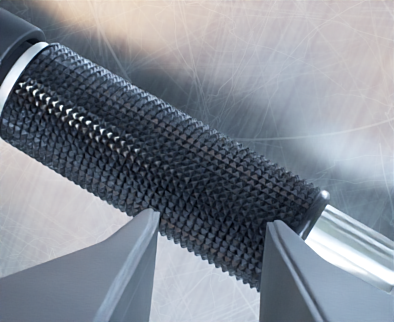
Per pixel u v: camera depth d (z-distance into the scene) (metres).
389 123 0.294
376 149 0.296
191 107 0.295
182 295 0.308
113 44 0.292
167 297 0.309
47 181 0.302
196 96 0.294
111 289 0.131
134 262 0.147
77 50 0.292
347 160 0.297
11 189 0.302
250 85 0.293
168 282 0.308
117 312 0.128
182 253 0.305
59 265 0.140
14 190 0.303
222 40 0.290
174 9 0.289
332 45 0.290
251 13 0.288
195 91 0.294
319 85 0.293
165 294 0.309
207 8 0.288
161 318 0.310
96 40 0.292
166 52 0.292
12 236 0.306
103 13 0.290
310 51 0.290
